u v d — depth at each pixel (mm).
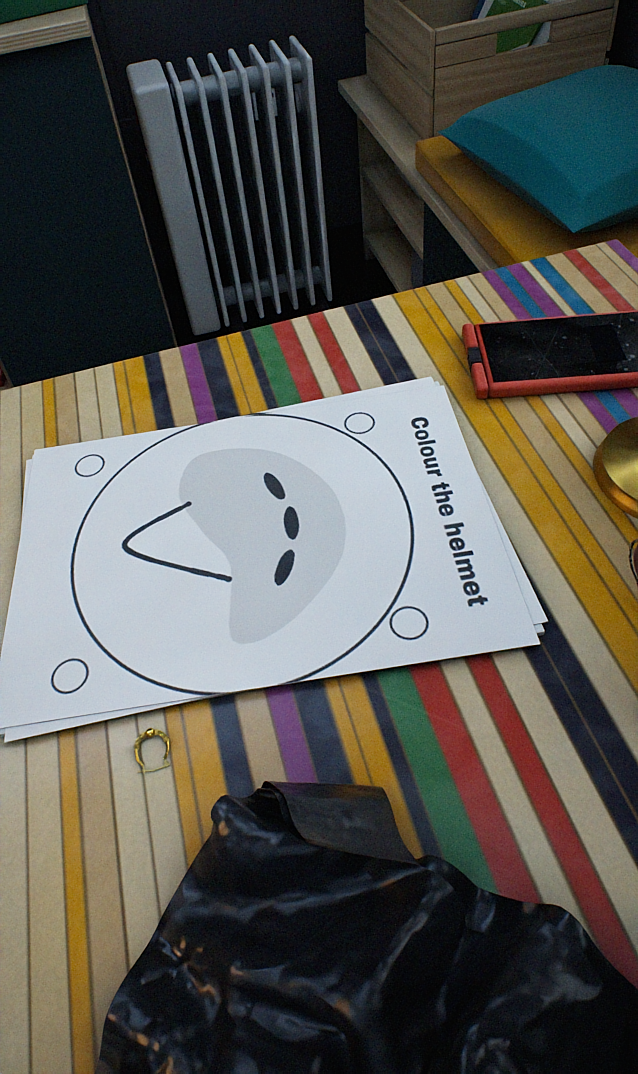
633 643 415
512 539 469
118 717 419
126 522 505
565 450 513
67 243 1359
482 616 430
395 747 391
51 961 343
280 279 1765
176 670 428
